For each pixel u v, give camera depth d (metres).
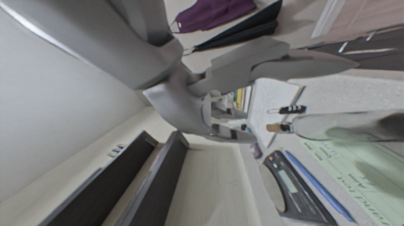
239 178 0.442
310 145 0.166
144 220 0.286
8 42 0.762
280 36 0.905
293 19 0.813
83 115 1.126
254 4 0.765
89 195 0.388
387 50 0.190
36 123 0.835
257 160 0.468
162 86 0.056
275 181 0.245
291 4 0.757
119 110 1.534
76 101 1.085
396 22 0.516
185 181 0.490
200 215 0.365
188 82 0.066
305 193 0.173
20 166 0.748
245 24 0.824
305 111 0.168
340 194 0.131
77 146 1.050
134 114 1.791
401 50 0.171
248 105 0.478
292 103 0.189
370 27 0.602
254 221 0.320
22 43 0.818
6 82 0.737
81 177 0.699
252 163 0.474
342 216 0.132
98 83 1.307
